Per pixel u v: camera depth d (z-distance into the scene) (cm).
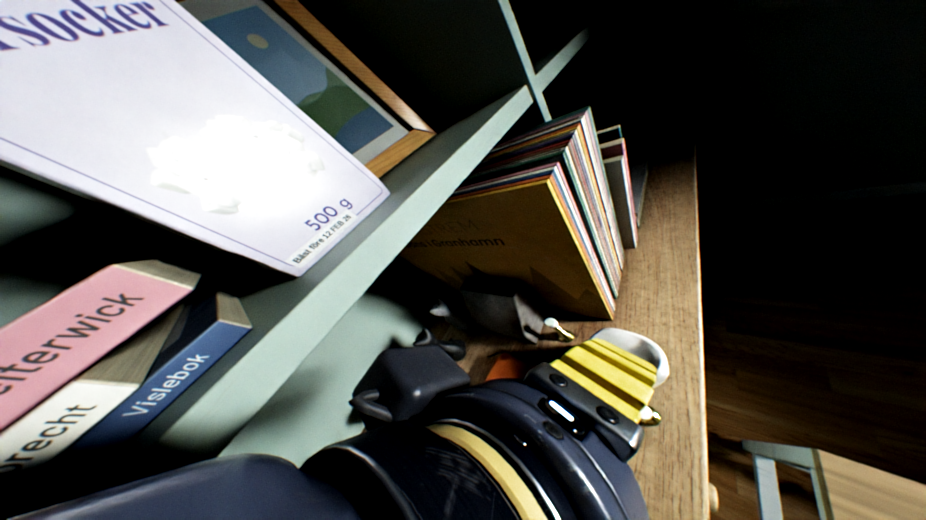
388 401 5.9
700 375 25.0
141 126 8.0
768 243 82.3
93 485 6.5
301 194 11.5
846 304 62.9
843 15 50.0
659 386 26.0
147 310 7.3
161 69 8.3
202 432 7.2
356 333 39.6
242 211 9.9
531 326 34.7
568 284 27.5
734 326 70.8
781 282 72.8
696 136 79.4
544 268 25.9
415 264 44.1
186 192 8.7
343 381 38.3
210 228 9.2
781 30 54.5
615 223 32.3
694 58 63.3
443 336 47.2
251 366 8.0
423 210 13.3
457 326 44.1
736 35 57.4
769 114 68.0
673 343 28.1
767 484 43.6
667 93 71.9
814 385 56.0
